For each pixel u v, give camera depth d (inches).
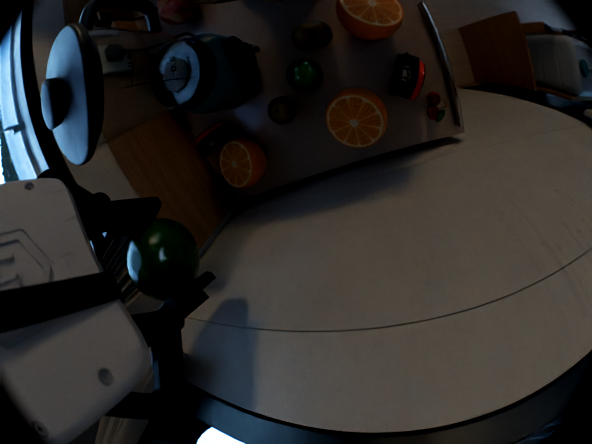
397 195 10.35
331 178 16.24
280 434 3.33
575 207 2.56
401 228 8.29
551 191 4.07
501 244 4.76
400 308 5.47
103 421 2.50
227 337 7.42
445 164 10.37
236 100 11.71
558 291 2.01
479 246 5.36
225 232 16.95
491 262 4.61
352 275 7.57
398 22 6.24
